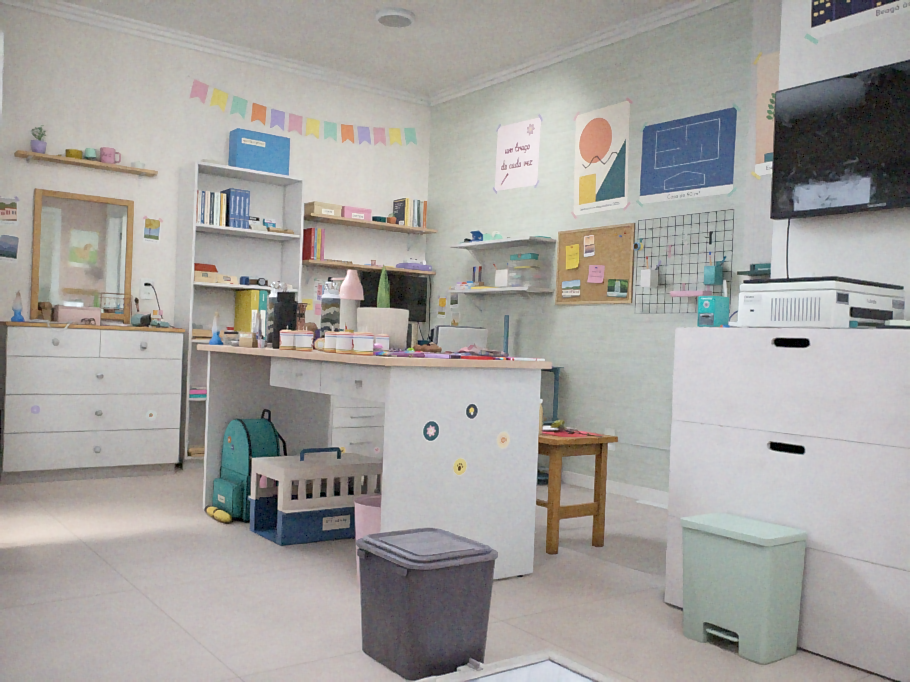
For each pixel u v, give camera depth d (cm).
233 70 534.1
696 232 430.8
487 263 566.2
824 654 225.9
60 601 248.8
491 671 203.7
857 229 270.9
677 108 442.6
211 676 198.8
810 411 231.0
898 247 260.4
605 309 479.5
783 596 222.9
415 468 266.3
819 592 227.5
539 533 363.9
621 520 398.3
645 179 458.5
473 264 578.4
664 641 234.8
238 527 353.1
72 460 442.4
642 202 459.8
